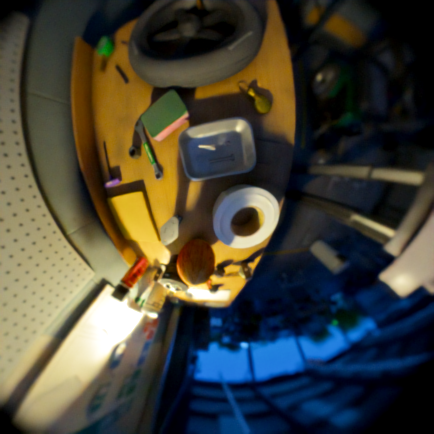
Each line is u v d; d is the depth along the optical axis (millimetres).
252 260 293
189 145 167
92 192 200
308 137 509
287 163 149
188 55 53
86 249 191
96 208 218
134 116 143
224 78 84
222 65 60
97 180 211
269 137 135
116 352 134
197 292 485
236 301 2495
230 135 148
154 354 339
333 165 243
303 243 1091
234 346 17070
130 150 170
